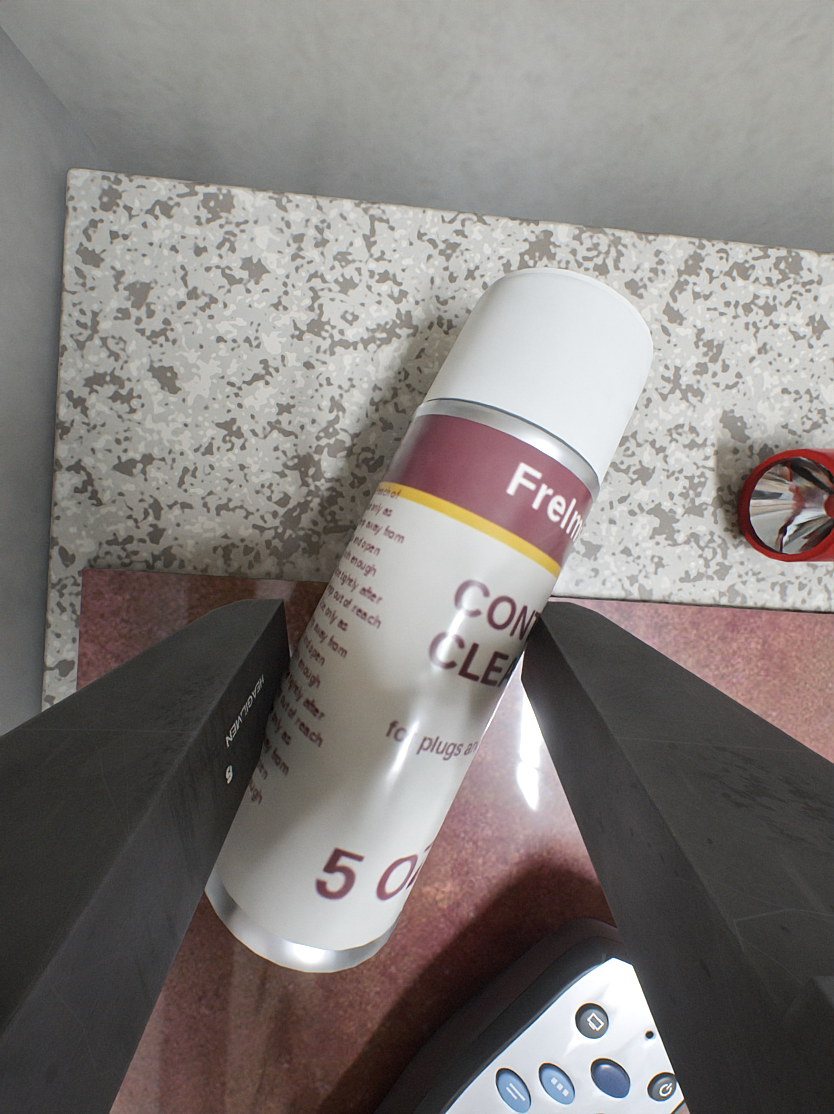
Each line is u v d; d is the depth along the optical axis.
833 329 0.140
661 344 0.137
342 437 0.132
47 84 0.121
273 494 0.131
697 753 0.056
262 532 0.132
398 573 0.078
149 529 0.130
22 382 0.119
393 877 0.079
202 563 0.131
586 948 0.113
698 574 0.139
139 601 0.127
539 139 0.127
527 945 0.136
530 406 0.079
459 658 0.077
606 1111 0.109
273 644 0.090
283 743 0.079
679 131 0.122
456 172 0.141
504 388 0.080
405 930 0.134
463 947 0.135
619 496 0.137
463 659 0.077
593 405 0.081
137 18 0.104
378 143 0.132
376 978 0.134
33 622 0.128
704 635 0.137
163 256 0.128
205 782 0.060
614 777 0.058
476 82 0.113
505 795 0.135
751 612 0.137
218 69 0.114
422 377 0.133
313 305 0.131
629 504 0.138
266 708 0.086
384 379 0.132
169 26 0.105
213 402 0.130
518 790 0.135
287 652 0.100
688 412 0.138
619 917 0.056
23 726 0.058
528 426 0.078
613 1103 0.109
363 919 0.077
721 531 0.139
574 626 0.088
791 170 0.132
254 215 0.129
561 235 0.134
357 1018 0.134
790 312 0.139
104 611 0.127
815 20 0.095
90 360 0.128
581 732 0.069
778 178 0.135
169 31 0.106
